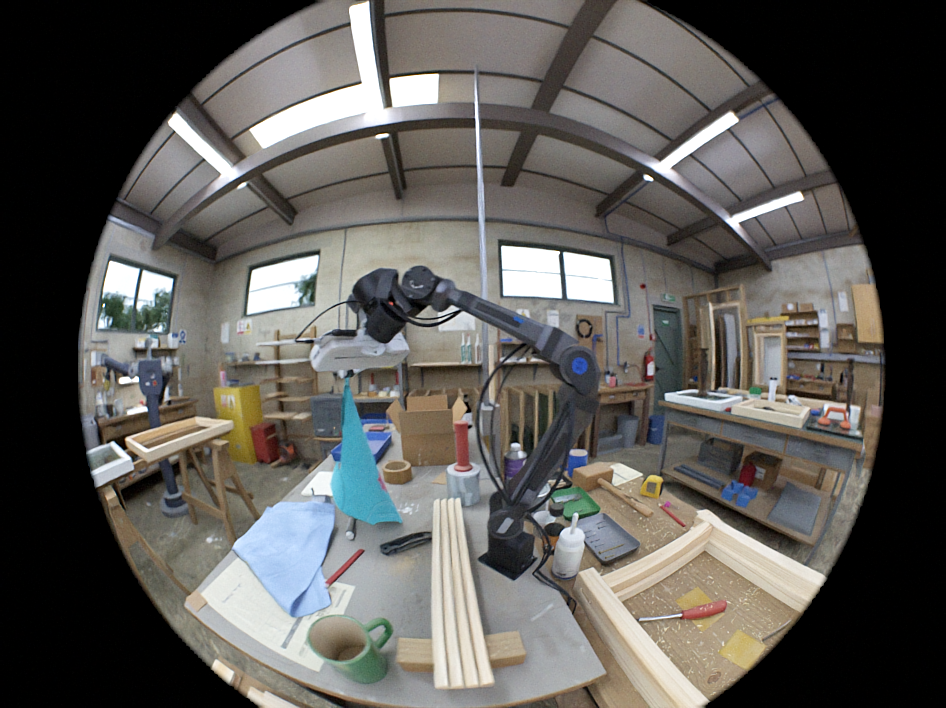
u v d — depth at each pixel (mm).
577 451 940
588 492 758
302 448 2658
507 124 1360
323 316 2642
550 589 315
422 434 889
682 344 3483
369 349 414
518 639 189
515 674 146
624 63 596
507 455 848
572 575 386
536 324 366
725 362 3410
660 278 3318
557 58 757
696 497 1470
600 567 405
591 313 3133
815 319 1216
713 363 2464
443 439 904
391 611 259
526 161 2351
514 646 177
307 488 608
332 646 138
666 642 144
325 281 2619
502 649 174
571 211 3036
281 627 141
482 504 633
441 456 906
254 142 936
